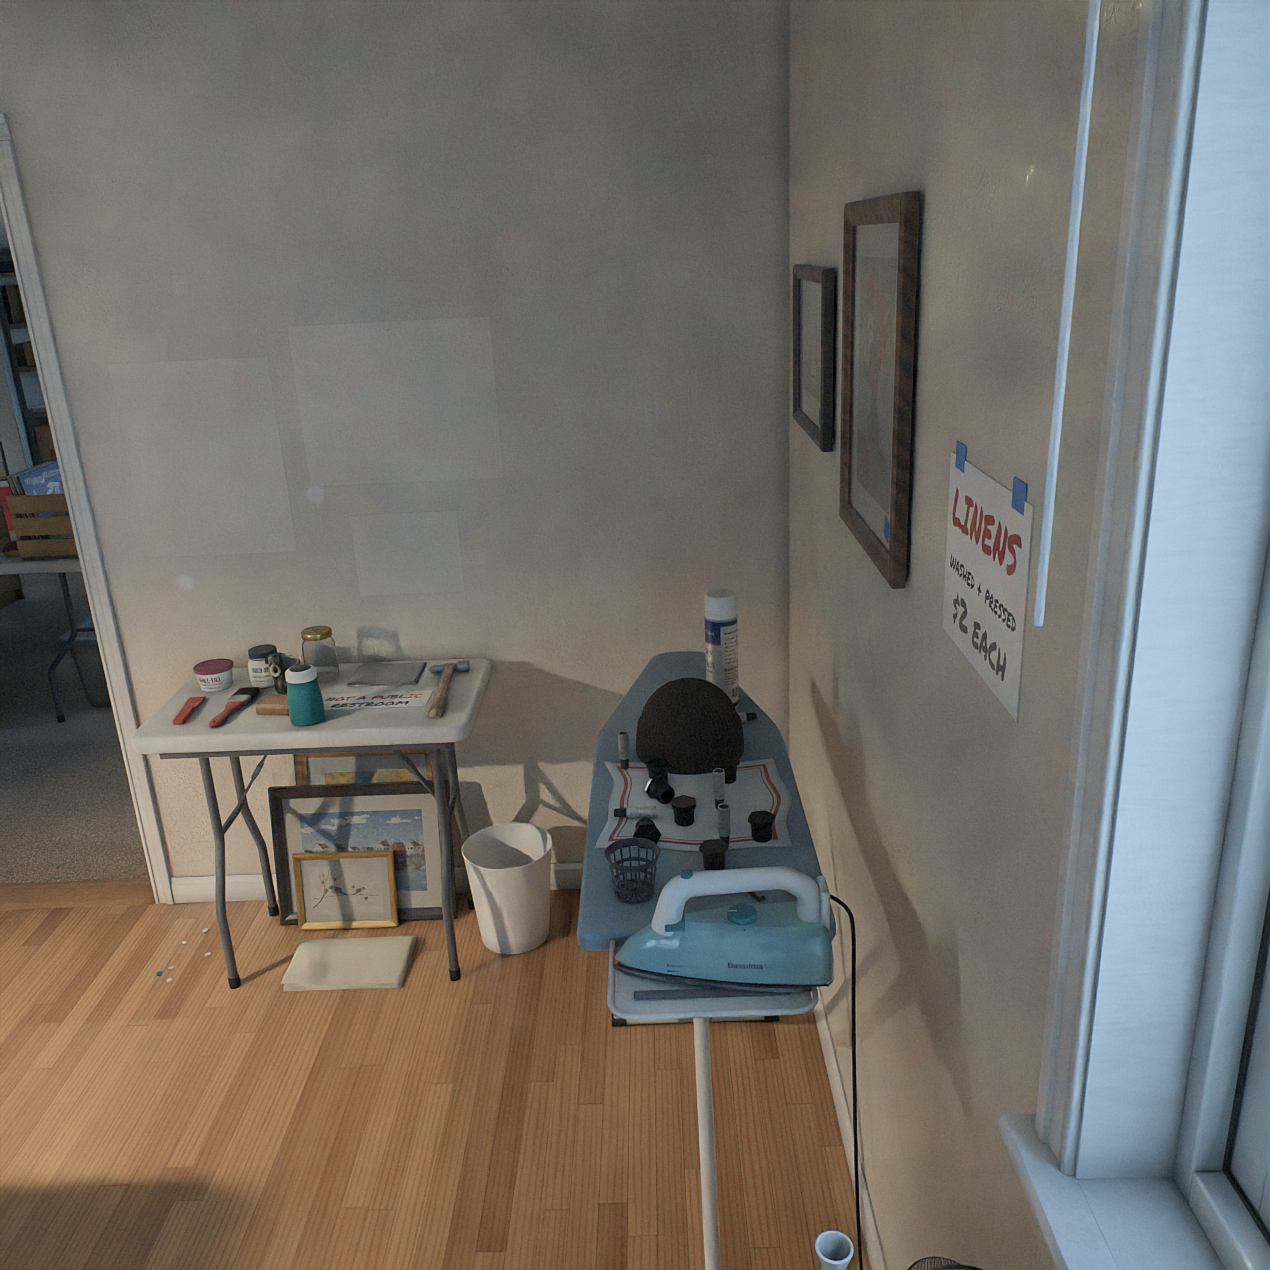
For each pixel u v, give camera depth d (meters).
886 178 1.548
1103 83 0.816
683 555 2.869
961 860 1.301
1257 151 0.689
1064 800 0.957
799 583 2.671
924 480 1.403
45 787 3.985
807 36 2.200
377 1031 2.648
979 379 1.152
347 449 2.782
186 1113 2.421
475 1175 2.222
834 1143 2.257
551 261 2.629
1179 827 0.849
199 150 2.553
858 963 2.050
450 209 2.592
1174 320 0.723
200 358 2.711
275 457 2.791
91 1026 2.715
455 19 2.459
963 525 1.228
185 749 2.548
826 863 2.411
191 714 2.662
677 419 2.752
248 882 3.194
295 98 2.515
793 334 2.380
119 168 2.567
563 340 2.690
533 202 2.585
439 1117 2.375
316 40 2.475
